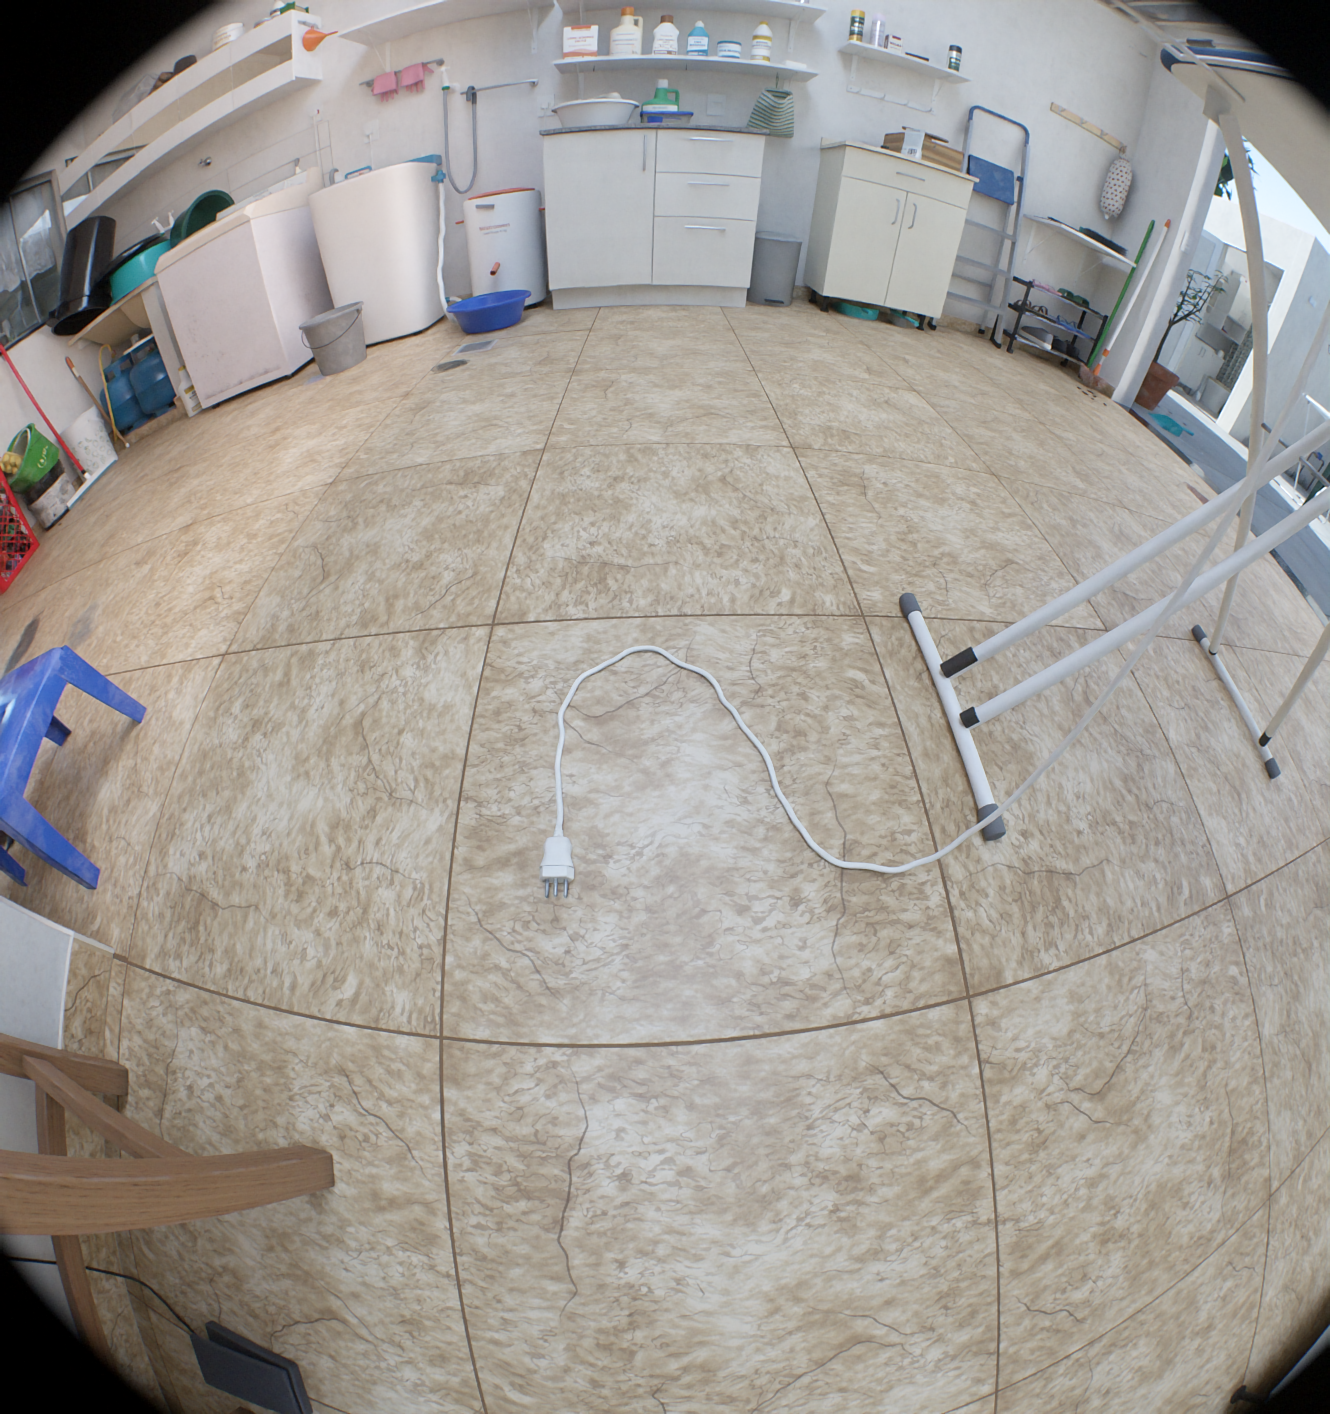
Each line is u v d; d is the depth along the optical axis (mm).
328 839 504
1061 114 909
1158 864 539
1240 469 2107
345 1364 156
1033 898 517
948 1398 178
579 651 674
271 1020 379
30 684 328
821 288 1827
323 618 693
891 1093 404
